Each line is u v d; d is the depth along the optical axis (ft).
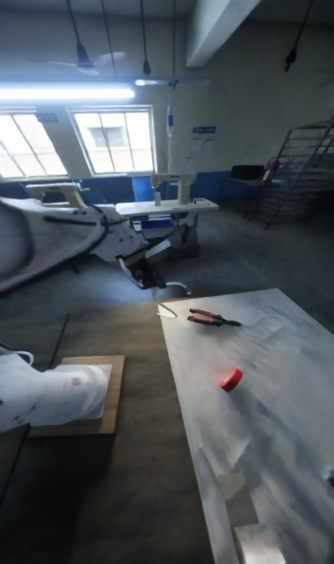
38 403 0.686
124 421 1.145
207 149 10.996
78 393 0.990
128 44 7.198
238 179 11.018
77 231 0.598
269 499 0.867
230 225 9.789
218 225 9.859
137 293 5.213
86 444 1.059
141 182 7.794
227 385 1.149
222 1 4.827
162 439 1.066
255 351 1.511
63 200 12.425
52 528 0.822
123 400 1.244
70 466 0.986
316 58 8.367
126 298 5.046
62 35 6.785
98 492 0.905
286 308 1.909
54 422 0.961
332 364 1.397
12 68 7.263
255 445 1.028
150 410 1.189
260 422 1.114
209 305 1.988
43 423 0.959
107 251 0.685
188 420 1.136
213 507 0.853
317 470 0.940
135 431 1.101
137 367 1.435
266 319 1.794
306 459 0.974
